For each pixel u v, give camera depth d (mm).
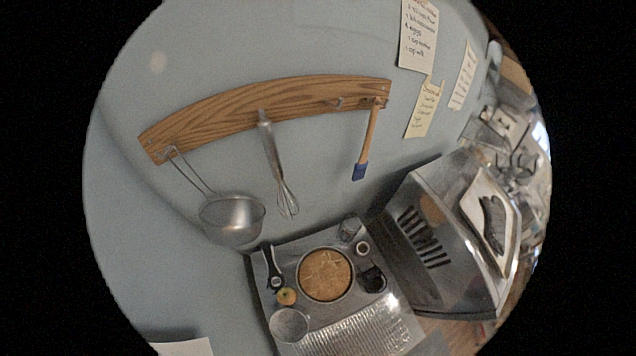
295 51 141
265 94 159
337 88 189
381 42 154
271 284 397
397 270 513
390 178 560
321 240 549
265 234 490
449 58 191
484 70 237
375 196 638
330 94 193
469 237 215
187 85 110
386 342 238
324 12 104
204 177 223
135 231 98
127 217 88
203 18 57
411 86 244
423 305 338
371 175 468
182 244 218
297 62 154
